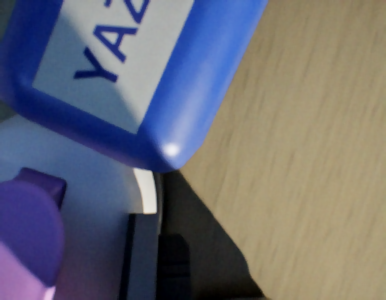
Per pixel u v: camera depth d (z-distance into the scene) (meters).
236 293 0.174
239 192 0.168
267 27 0.159
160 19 0.079
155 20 0.080
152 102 0.082
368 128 0.161
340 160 0.163
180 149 0.085
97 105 0.082
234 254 0.171
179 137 0.084
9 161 0.132
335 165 0.164
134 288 0.113
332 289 0.171
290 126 0.163
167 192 0.170
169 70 0.081
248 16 0.082
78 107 0.083
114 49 0.081
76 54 0.081
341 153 0.163
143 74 0.081
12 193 0.119
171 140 0.084
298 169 0.165
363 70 0.158
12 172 0.131
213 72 0.083
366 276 0.169
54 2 0.081
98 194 0.133
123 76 0.081
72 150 0.133
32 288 0.118
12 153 0.132
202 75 0.082
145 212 0.146
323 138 0.163
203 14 0.079
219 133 0.165
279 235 0.169
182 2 0.079
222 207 0.169
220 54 0.082
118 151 0.086
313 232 0.168
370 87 0.159
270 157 0.165
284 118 0.163
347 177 0.164
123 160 0.087
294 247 0.169
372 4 0.155
